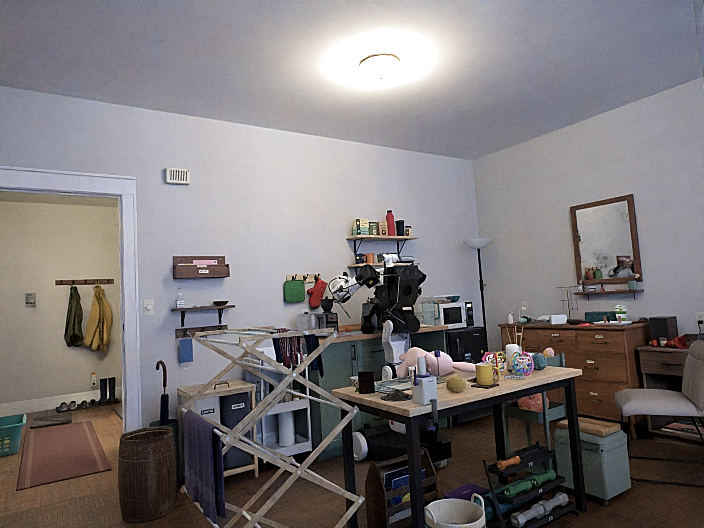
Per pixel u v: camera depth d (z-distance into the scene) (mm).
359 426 3648
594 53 3078
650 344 3564
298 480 3151
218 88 3253
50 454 4069
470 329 4409
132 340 3291
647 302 3874
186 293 3538
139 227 3405
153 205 3473
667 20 2737
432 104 3750
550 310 4617
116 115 3396
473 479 2992
